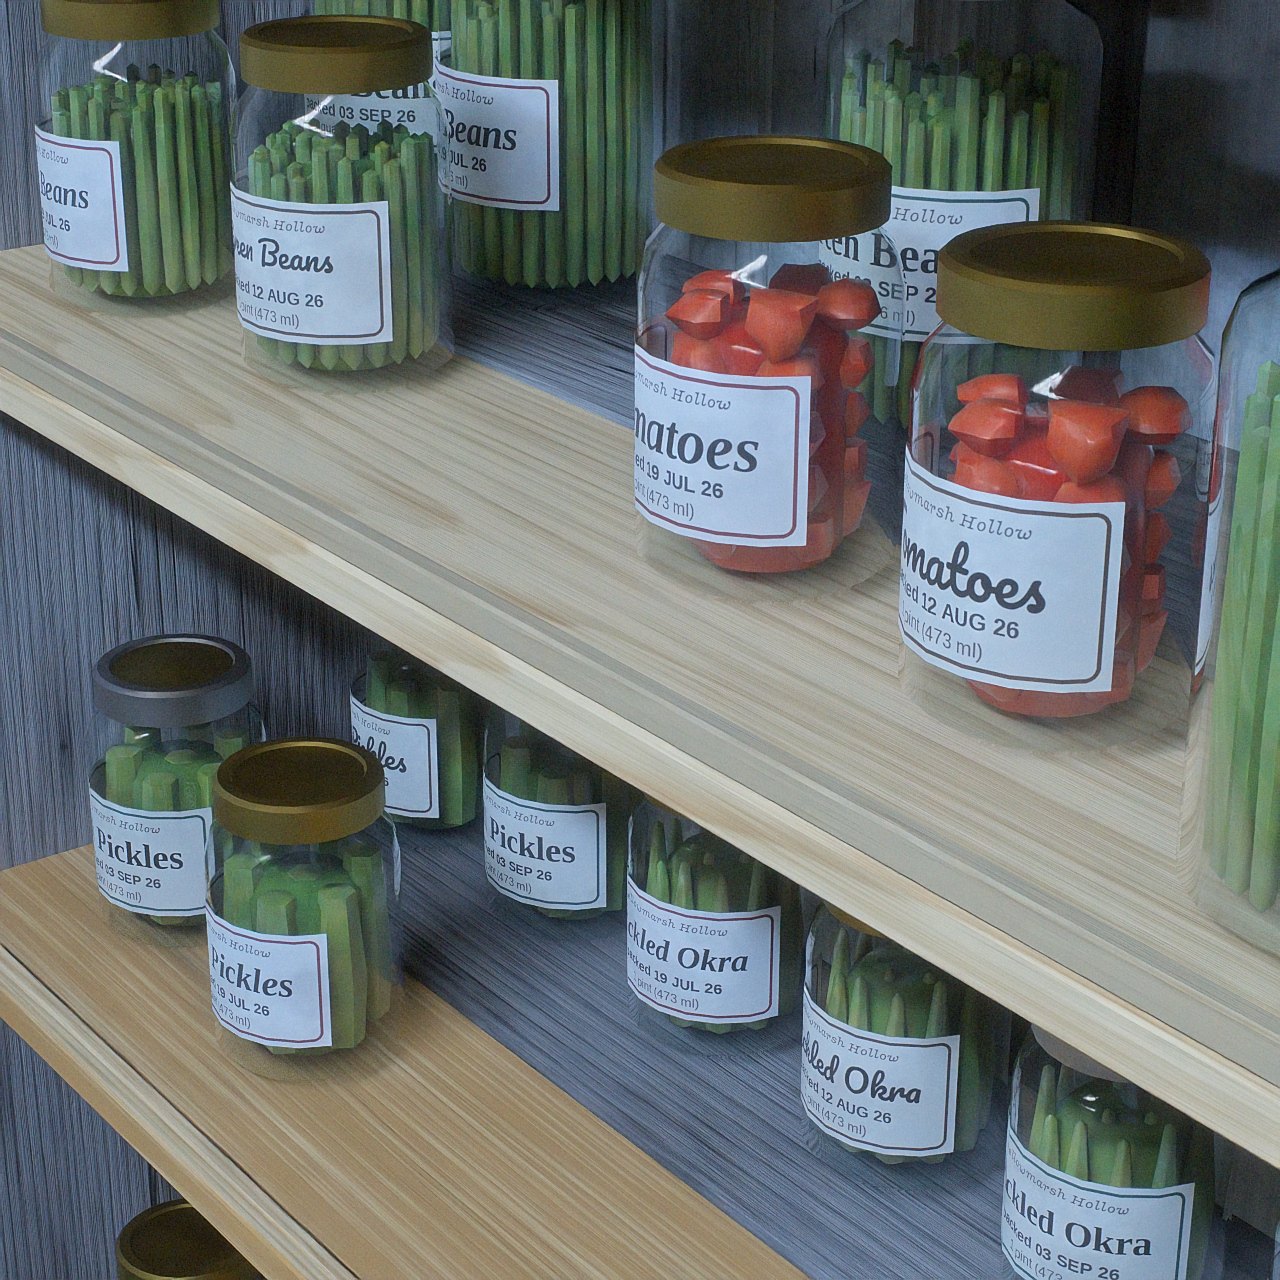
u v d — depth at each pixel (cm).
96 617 128.2
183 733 123.9
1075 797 69.5
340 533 84.1
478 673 79.3
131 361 104.2
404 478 91.9
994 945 63.0
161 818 118.8
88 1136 137.5
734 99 119.4
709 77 120.5
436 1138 108.4
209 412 98.4
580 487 91.1
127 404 95.1
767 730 73.2
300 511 85.9
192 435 92.0
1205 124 97.8
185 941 123.1
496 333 107.6
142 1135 109.8
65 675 128.1
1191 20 97.2
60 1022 114.4
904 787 70.0
